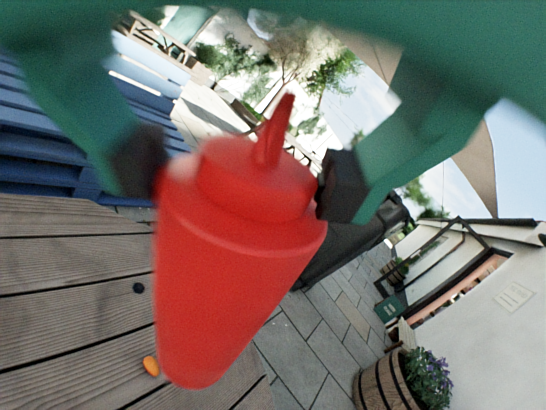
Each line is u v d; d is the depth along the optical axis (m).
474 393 1.095
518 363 0.990
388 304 2.974
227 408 0.365
